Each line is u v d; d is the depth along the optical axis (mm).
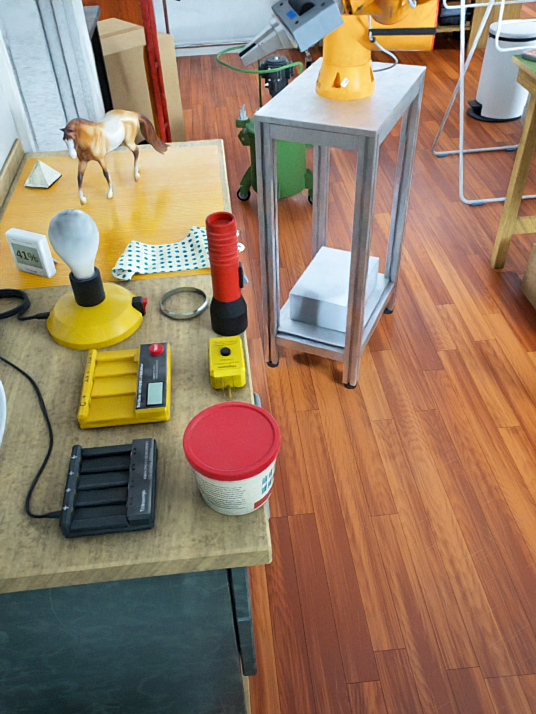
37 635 678
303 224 2718
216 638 721
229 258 757
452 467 1719
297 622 1417
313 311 1929
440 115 3539
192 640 719
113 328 818
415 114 1763
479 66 4101
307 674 1334
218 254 751
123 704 813
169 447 688
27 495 644
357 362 1884
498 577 1479
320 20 981
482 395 1916
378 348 2096
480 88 3423
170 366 777
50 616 655
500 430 1811
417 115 1771
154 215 1073
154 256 972
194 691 809
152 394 717
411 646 1369
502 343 2090
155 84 2433
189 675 777
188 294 899
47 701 786
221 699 832
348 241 2601
